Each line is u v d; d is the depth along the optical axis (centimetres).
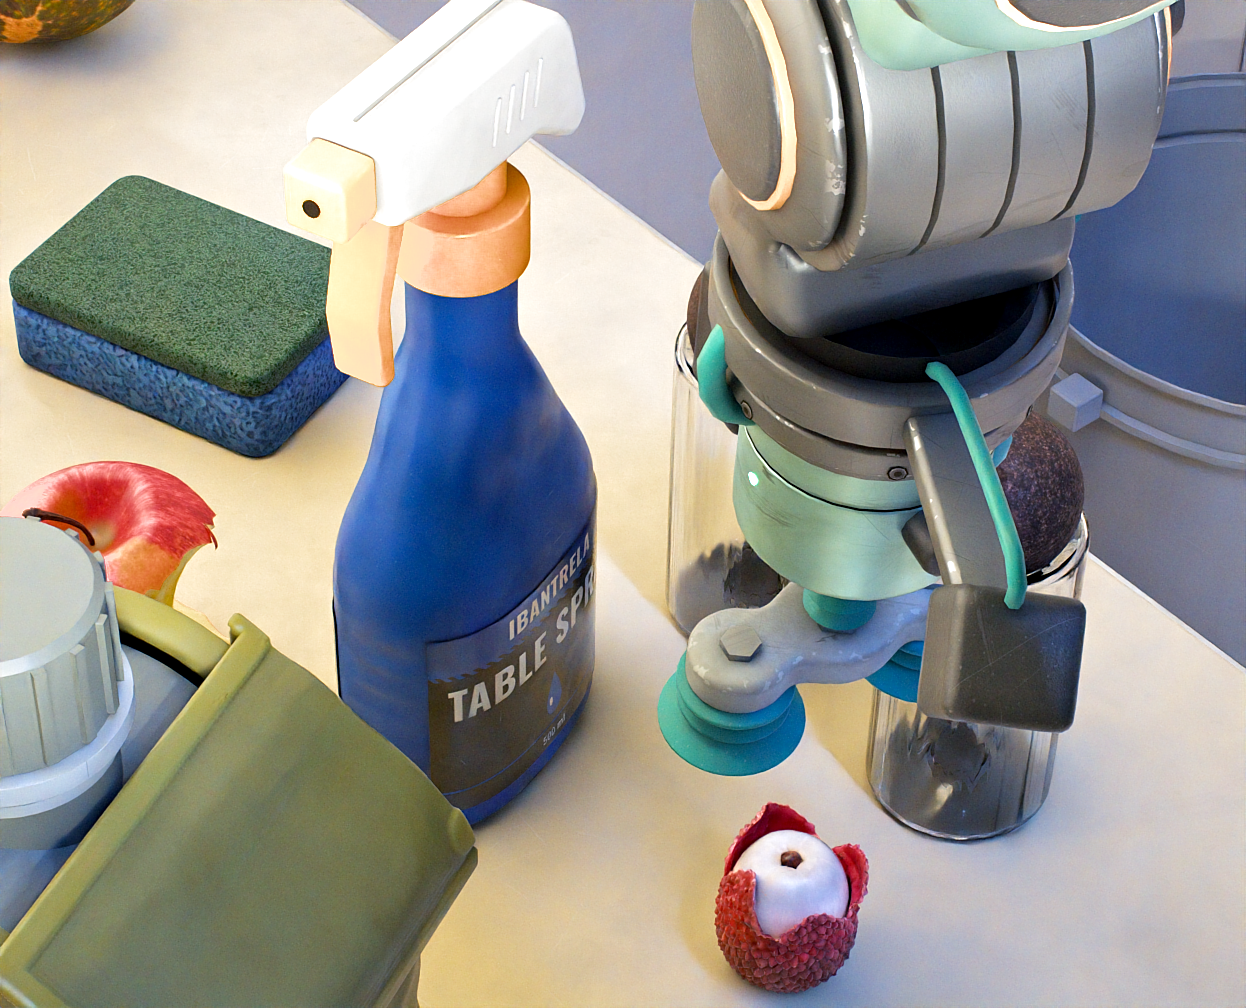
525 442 76.9
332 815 63.1
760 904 76.5
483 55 69.9
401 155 67.2
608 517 91.7
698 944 80.1
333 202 66.6
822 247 55.0
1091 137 54.0
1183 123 187.2
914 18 49.3
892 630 68.5
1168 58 55.3
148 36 109.1
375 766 64.2
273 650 64.3
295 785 63.0
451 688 78.5
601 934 80.2
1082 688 87.1
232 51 108.5
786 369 58.6
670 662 87.4
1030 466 75.6
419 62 69.5
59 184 102.7
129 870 60.1
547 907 80.8
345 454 93.4
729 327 59.5
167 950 59.6
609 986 79.0
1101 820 83.5
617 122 161.5
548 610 80.0
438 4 147.9
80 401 94.8
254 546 90.4
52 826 60.4
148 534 80.5
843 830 83.0
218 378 91.4
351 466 93.0
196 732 62.2
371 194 67.5
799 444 60.2
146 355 92.5
